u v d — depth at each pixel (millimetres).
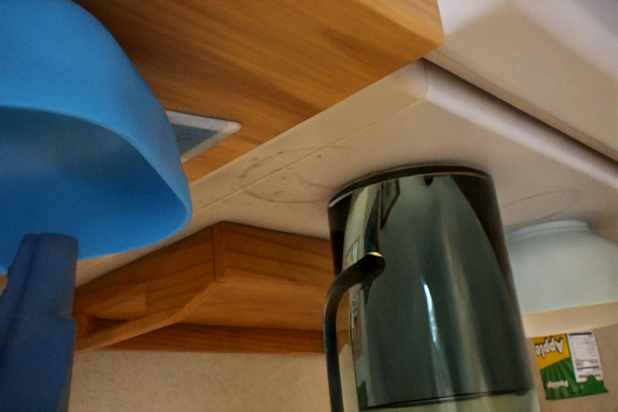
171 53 207
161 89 227
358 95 288
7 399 110
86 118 145
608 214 503
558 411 1299
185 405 720
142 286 474
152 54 207
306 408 841
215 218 418
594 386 589
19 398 111
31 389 113
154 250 468
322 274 472
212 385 752
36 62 144
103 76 155
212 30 198
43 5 153
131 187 228
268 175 363
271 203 403
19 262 134
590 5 277
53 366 117
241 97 237
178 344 671
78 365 650
